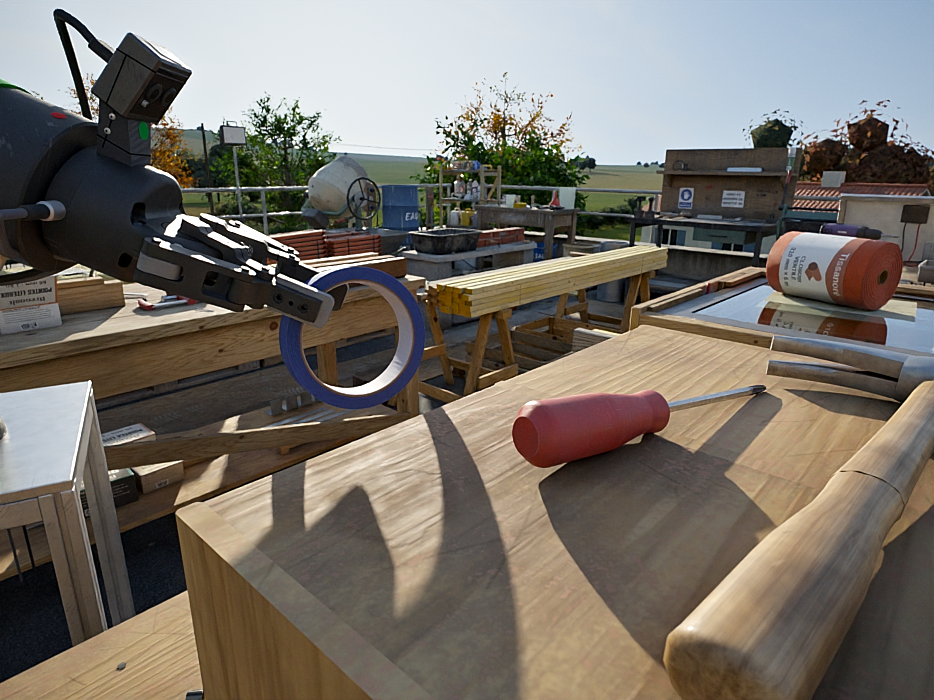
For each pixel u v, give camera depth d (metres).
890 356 0.371
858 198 3.126
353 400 0.397
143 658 0.546
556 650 0.181
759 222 5.184
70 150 0.346
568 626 0.190
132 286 2.207
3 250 0.327
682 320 1.529
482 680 0.170
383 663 0.176
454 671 0.173
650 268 4.025
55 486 0.780
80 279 1.814
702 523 0.247
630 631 0.189
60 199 0.335
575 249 6.356
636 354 0.471
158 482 2.010
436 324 3.397
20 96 0.344
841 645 0.184
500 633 0.187
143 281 0.319
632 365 0.444
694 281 5.859
